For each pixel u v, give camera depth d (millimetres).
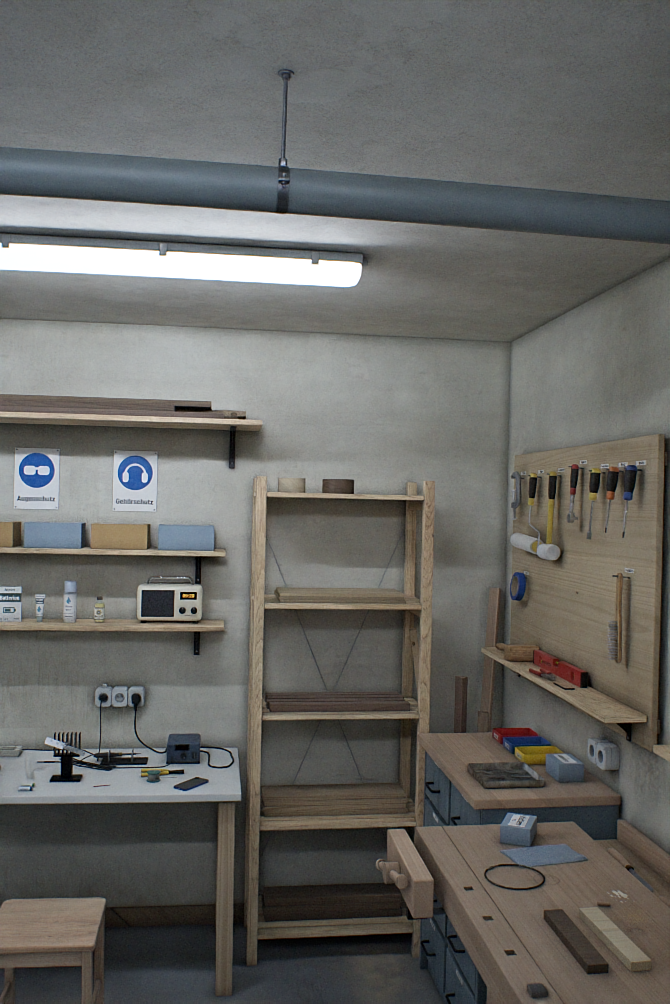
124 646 3703
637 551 2605
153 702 3719
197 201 1456
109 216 2279
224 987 3183
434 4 1269
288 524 3795
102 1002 2944
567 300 3094
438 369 3883
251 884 3405
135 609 3709
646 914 2043
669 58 1400
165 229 2383
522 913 2043
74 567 3674
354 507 3834
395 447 3858
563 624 3151
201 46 1404
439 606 3885
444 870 2282
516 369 3842
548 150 1789
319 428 3812
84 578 3680
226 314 3468
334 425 3821
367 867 3844
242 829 3771
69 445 3671
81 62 1461
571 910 2061
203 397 3745
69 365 3670
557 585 3217
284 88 1487
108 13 1309
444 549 3888
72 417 3370
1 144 1813
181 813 3735
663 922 2003
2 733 3636
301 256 2542
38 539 3472
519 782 2779
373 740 3847
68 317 3582
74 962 2652
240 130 1729
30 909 2865
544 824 2630
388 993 3229
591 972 1772
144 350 3712
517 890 2167
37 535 3472
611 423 2892
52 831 3663
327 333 3816
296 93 1565
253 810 3406
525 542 3358
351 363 3831
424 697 3497
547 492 3337
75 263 2471
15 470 3638
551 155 1815
